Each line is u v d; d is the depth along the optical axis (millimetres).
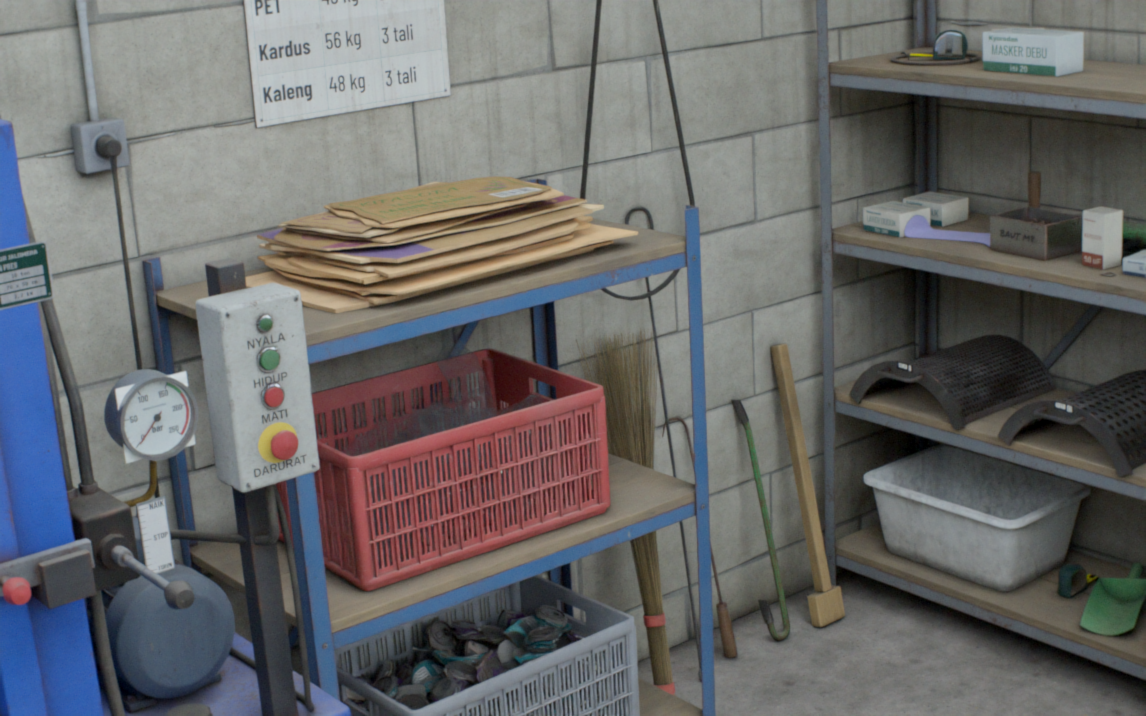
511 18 3425
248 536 2311
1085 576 3902
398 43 3263
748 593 4223
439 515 3003
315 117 3183
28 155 2853
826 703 3775
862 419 4362
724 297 3961
